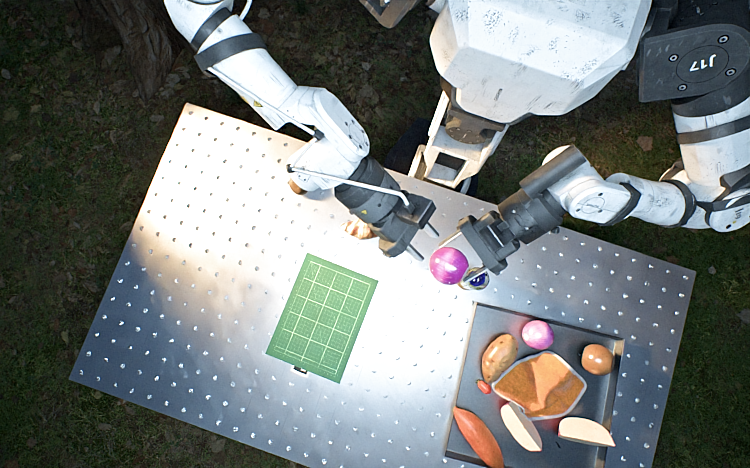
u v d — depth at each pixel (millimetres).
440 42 546
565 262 1020
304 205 1036
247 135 1061
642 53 483
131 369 979
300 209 1035
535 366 929
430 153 977
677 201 593
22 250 1801
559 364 912
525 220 598
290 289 1007
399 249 609
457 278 689
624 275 1016
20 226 1815
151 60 1823
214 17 419
